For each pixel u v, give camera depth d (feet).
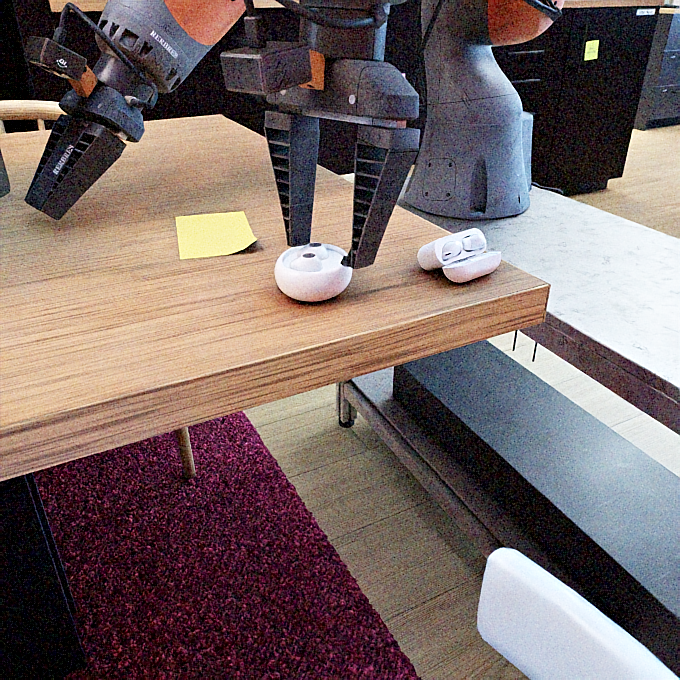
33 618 3.046
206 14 2.160
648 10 9.529
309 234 1.747
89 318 1.623
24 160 3.029
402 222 2.261
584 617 0.920
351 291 1.763
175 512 4.334
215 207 2.409
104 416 1.320
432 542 4.161
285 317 1.628
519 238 3.446
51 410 1.277
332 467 4.799
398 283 1.809
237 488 4.536
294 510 4.341
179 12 2.108
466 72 3.538
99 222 2.260
